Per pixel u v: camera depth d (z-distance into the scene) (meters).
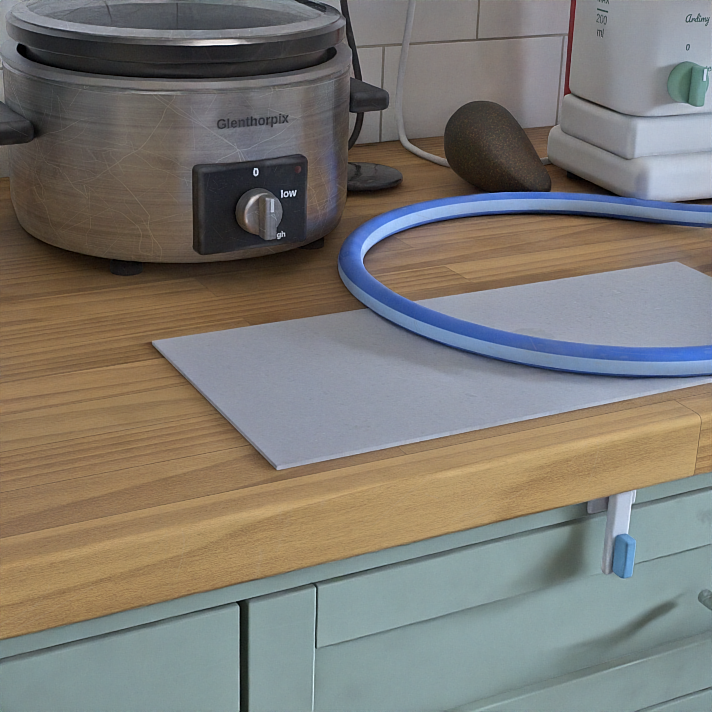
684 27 1.082
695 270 0.985
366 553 0.687
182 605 0.672
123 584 0.627
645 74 1.087
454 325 0.827
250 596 0.689
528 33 1.351
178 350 0.819
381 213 1.100
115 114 0.891
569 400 0.769
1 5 1.114
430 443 0.720
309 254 1.000
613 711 0.846
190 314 0.881
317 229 0.977
